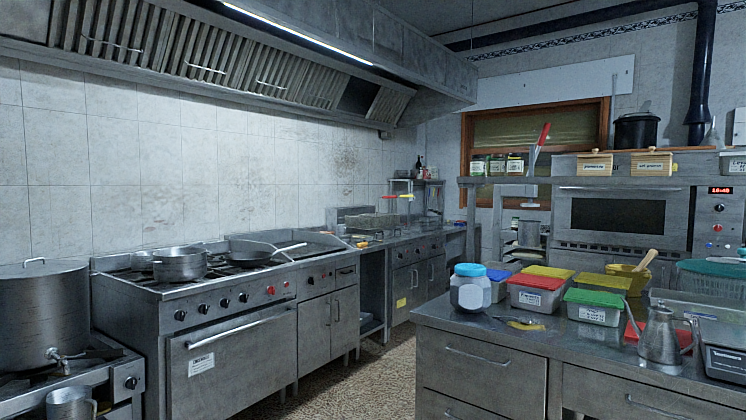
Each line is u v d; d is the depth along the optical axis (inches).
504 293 63.73
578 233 129.75
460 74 135.59
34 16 71.10
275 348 88.31
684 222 113.85
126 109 90.12
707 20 130.57
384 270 126.75
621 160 121.98
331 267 104.11
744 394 36.44
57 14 72.24
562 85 162.47
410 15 173.49
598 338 47.99
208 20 89.59
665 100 144.14
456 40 189.49
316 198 140.12
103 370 68.14
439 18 176.52
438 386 55.03
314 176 138.78
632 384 41.49
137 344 74.29
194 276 76.58
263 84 110.34
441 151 197.14
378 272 131.18
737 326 45.14
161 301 68.32
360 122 152.00
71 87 82.01
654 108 146.08
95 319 85.63
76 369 74.00
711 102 137.06
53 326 65.57
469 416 52.51
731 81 134.00
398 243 127.92
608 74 152.98
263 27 108.67
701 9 131.71
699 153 111.38
